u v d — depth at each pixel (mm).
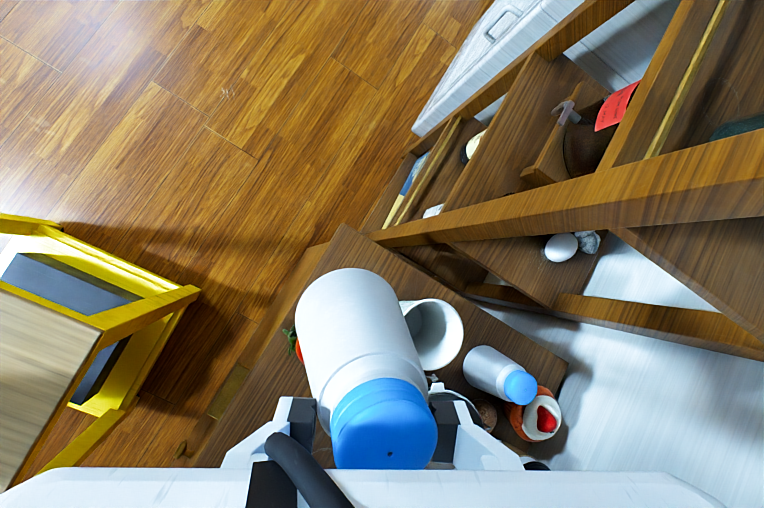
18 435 516
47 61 1191
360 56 1446
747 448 401
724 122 351
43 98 1185
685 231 335
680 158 256
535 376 621
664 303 570
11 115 1163
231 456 132
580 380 622
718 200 233
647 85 337
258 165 1338
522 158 687
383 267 563
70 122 1201
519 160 685
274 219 1345
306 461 108
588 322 636
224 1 1330
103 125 1223
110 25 1239
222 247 1299
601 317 586
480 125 1048
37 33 1187
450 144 1024
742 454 401
